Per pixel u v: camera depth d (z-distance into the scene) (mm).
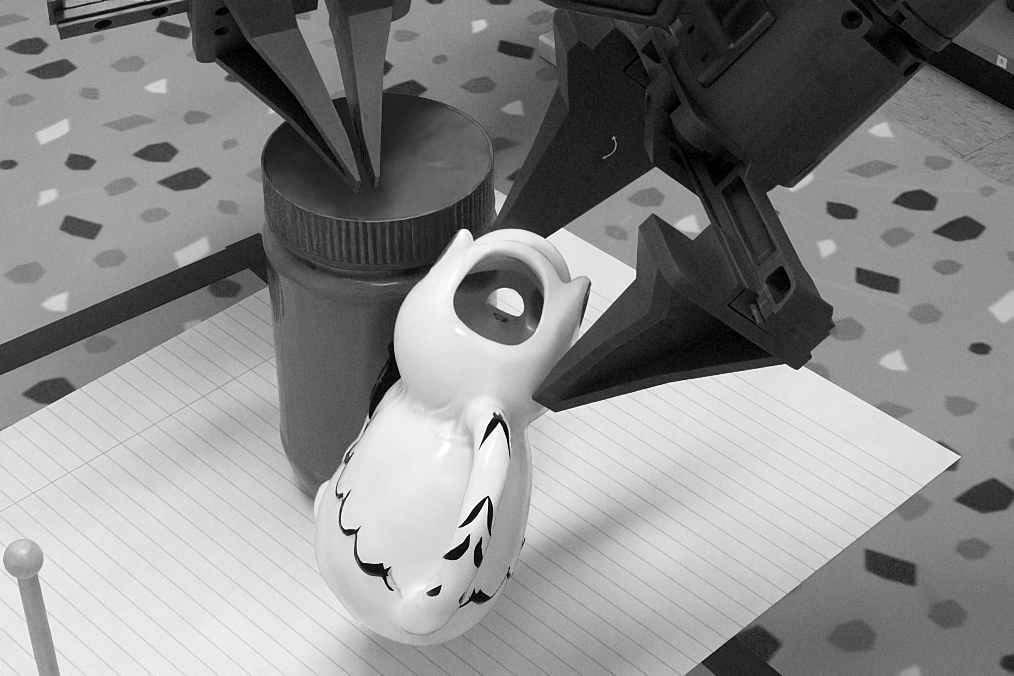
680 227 971
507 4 1137
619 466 840
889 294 931
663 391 877
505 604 779
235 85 1071
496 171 1009
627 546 803
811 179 1003
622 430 857
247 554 800
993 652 761
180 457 844
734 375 885
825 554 800
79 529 811
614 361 640
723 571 793
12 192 995
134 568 794
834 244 961
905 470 838
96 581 789
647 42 642
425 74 1079
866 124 1041
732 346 630
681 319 629
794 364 611
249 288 935
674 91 628
